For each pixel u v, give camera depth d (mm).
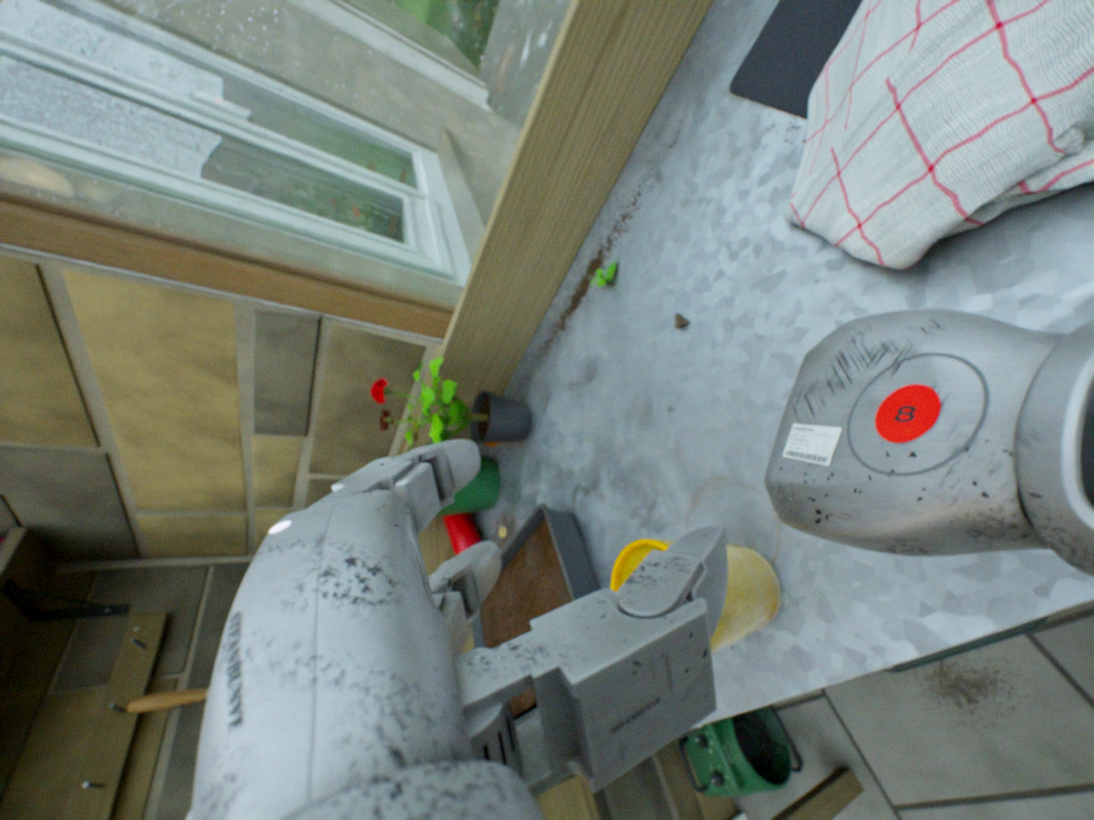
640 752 81
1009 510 90
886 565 247
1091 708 664
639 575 102
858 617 256
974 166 191
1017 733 730
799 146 325
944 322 115
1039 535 84
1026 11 177
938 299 240
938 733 821
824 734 995
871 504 117
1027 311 208
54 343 523
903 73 212
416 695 60
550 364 636
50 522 745
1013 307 212
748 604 263
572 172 516
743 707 313
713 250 389
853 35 262
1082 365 76
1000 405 93
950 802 794
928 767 827
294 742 53
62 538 784
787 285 322
